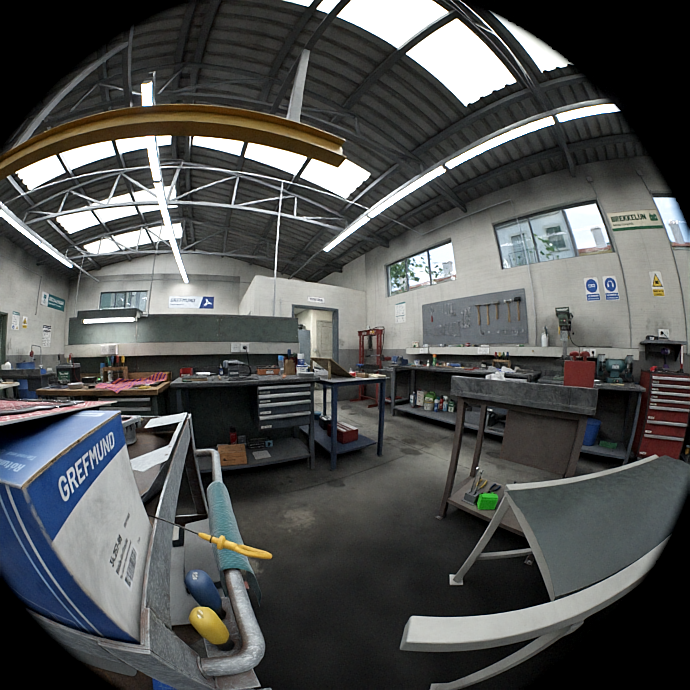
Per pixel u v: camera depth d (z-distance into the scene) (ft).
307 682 0.679
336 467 6.571
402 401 13.136
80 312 3.859
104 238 11.010
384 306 15.573
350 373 7.553
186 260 19.256
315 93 4.435
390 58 2.390
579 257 4.355
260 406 5.546
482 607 1.347
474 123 4.139
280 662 0.961
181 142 6.520
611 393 3.585
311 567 2.772
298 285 14.677
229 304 21.835
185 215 13.680
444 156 6.548
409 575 2.415
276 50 2.394
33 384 4.329
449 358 11.010
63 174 3.304
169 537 0.595
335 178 9.815
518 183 5.784
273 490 5.200
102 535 0.227
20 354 6.295
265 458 5.958
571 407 1.792
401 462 6.671
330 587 2.337
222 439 6.774
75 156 2.958
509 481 4.402
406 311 13.721
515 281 7.344
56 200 4.363
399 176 8.710
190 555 1.279
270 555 0.576
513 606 1.084
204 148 7.403
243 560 0.750
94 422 0.359
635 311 2.418
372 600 2.025
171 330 5.918
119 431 0.464
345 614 1.805
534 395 2.343
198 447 6.233
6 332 4.501
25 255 5.064
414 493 4.868
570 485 1.295
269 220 14.504
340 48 2.332
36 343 8.375
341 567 2.768
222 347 6.433
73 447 0.233
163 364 5.836
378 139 6.671
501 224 7.501
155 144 3.883
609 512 0.556
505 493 1.843
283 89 3.126
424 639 0.423
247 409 7.174
